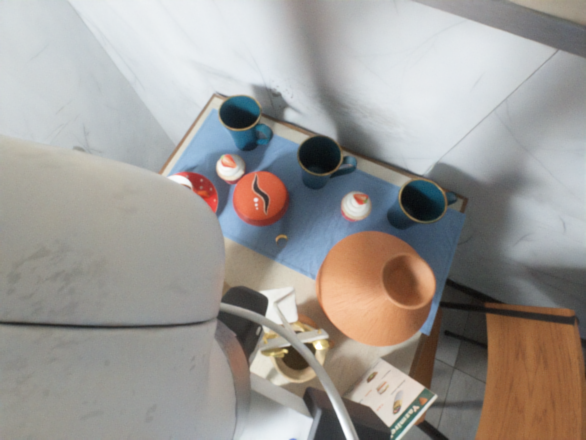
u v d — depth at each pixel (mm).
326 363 520
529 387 542
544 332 539
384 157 646
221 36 535
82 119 807
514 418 547
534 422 513
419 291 340
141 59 739
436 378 1182
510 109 407
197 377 69
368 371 507
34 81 658
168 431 57
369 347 528
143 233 57
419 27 363
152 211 61
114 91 864
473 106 429
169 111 960
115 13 616
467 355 1209
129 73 841
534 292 948
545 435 490
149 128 1071
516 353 585
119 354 50
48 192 52
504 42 335
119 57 782
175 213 66
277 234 592
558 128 400
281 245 585
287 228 596
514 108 403
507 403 571
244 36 509
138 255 55
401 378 405
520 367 570
